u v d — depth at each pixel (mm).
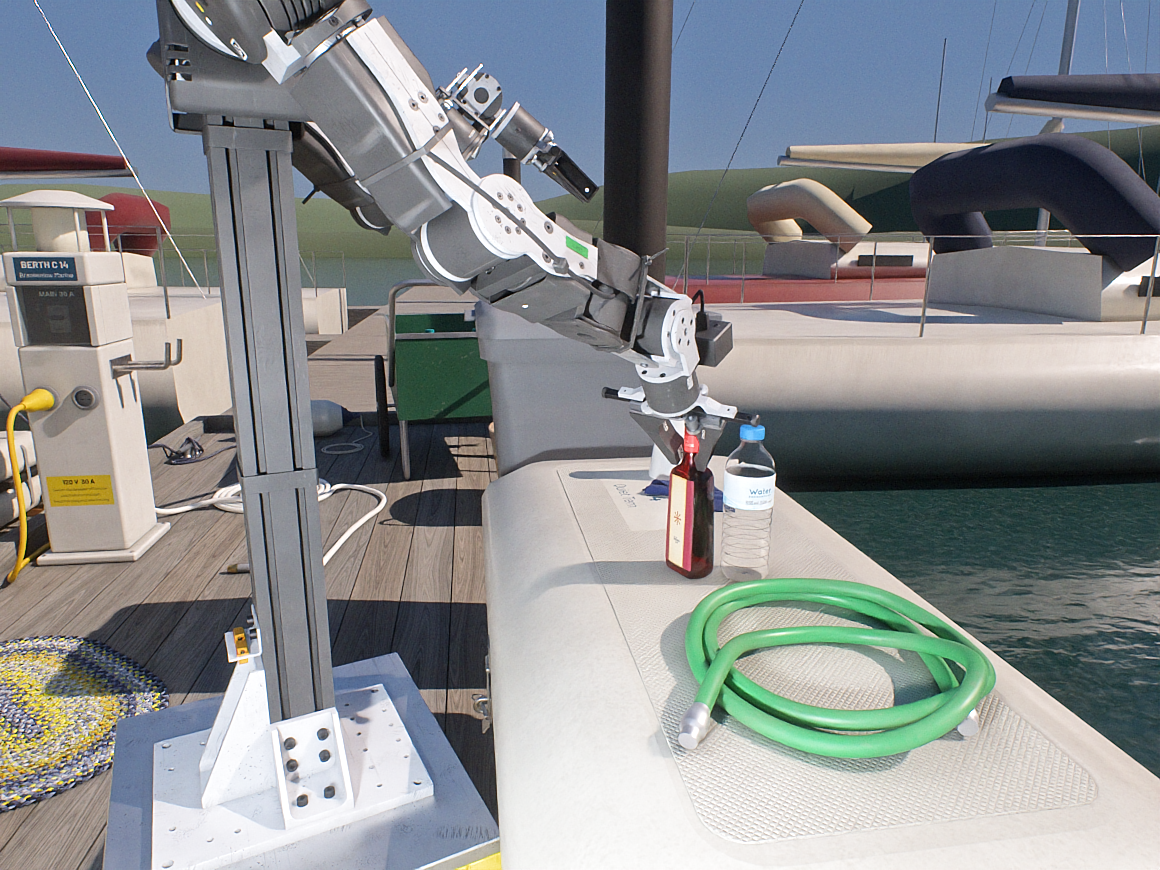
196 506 2902
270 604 690
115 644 1915
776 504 1122
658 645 712
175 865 626
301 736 716
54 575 2318
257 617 697
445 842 666
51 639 1924
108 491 2386
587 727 603
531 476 1271
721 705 608
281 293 640
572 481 1221
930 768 543
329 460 3615
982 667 582
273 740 691
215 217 614
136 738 805
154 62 695
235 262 610
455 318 4016
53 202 2161
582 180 1035
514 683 736
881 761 550
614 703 628
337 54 466
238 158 596
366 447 3858
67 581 2277
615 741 581
